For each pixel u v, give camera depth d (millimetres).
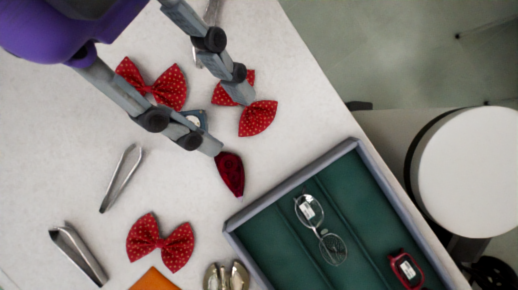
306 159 338
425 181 532
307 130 333
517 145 529
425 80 1217
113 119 316
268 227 339
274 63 321
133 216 331
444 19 1190
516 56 1232
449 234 569
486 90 1242
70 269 334
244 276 343
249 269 318
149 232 328
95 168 321
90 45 76
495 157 527
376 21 1171
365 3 1159
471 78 1231
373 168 316
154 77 313
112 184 319
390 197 329
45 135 313
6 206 320
